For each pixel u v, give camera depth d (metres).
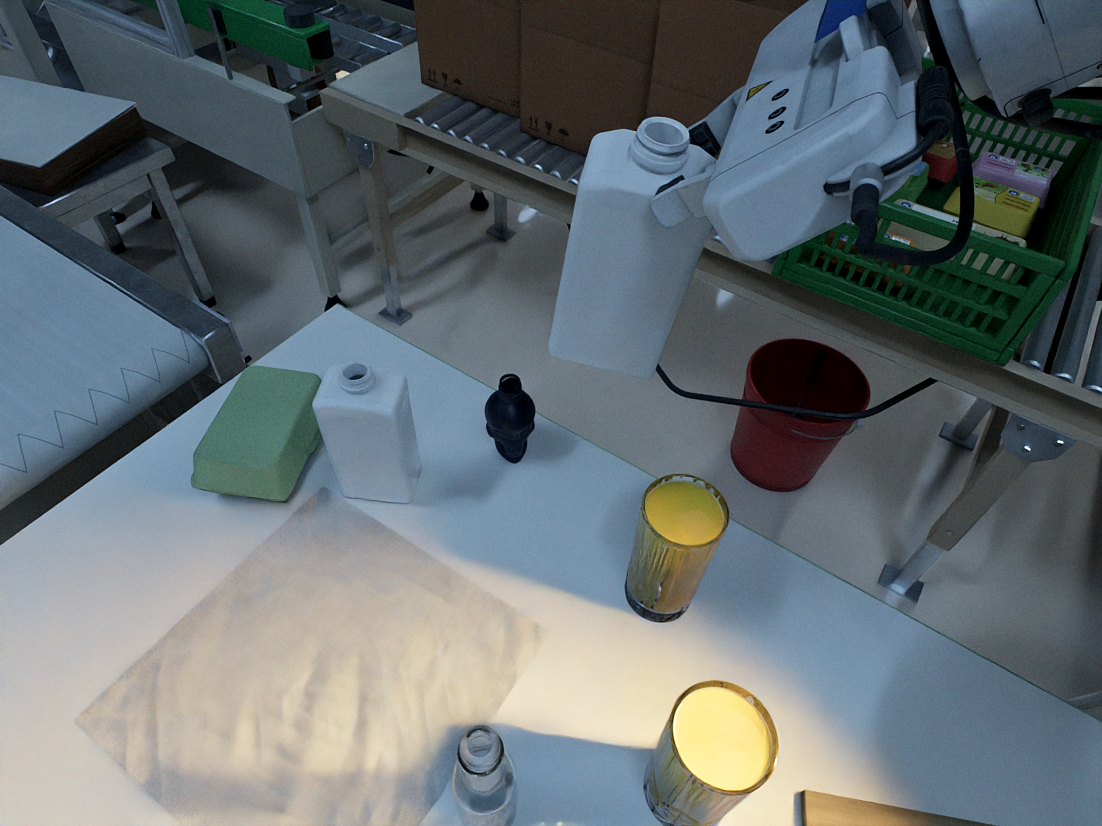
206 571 0.672
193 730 0.578
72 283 0.893
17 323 0.842
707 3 1.116
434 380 0.844
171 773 0.557
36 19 2.324
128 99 2.040
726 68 1.166
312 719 0.587
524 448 0.764
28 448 0.731
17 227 0.965
